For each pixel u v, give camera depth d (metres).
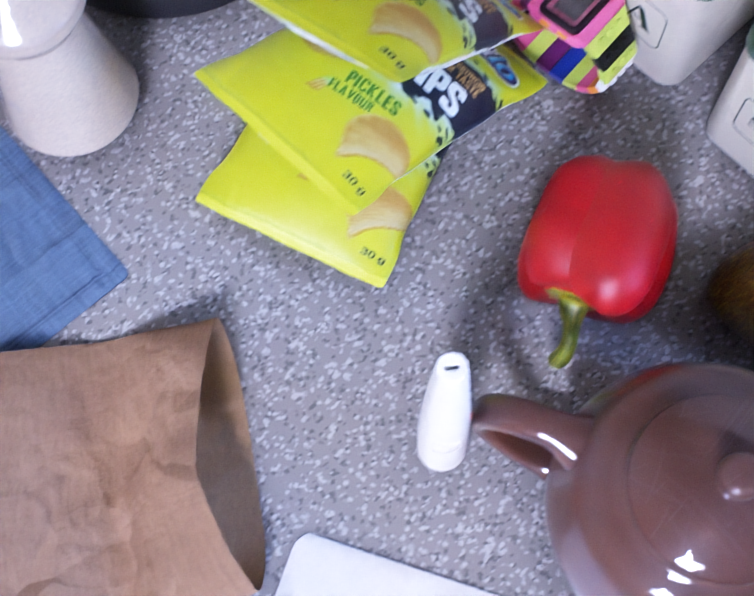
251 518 0.612
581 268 0.578
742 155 0.651
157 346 0.621
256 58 0.591
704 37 0.636
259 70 0.586
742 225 0.653
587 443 0.528
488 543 0.606
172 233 0.662
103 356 0.639
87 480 0.616
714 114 0.649
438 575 0.602
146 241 0.661
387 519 0.611
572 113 0.676
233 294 0.650
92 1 0.698
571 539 0.529
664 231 0.588
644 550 0.504
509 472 0.616
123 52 0.696
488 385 0.630
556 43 0.682
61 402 0.624
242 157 0.633
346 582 0.600
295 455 0.622
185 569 0.580
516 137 0.673
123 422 0.625
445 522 0.610
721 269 0.615
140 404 0.619
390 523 0.610
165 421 0.600
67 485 0.613
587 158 0.605
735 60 0.683
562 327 0.639
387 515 0.611
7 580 0.591
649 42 0.652
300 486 0.617
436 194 0.664
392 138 0.579
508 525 0.608
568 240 0.584
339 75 0.586
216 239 0.660
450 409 0.499
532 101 0.679
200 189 0.669
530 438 0.532
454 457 0.587
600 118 0.675
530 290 0.618
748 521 0.489
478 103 0.617
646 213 0.582
